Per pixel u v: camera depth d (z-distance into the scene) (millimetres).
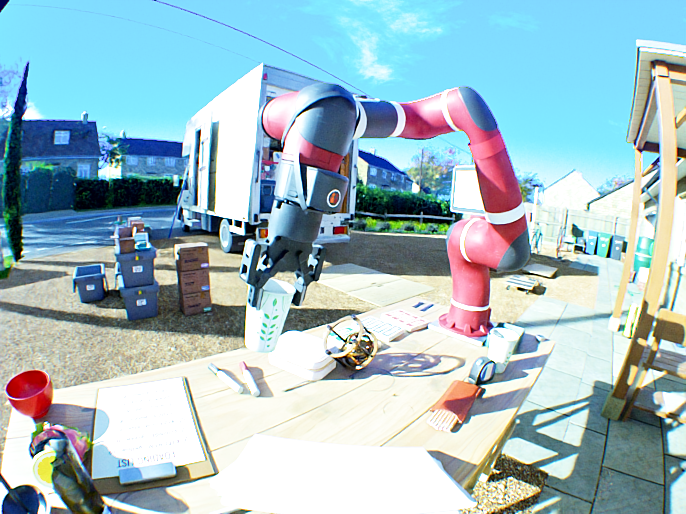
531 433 1383
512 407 592
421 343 921
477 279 944
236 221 5634
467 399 615
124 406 477
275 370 722
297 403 603
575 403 1592
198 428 477
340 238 5790
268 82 4117
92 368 1594
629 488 794
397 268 5427
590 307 3628
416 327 1017
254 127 4266
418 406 613
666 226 1095
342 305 3401
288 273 4606
